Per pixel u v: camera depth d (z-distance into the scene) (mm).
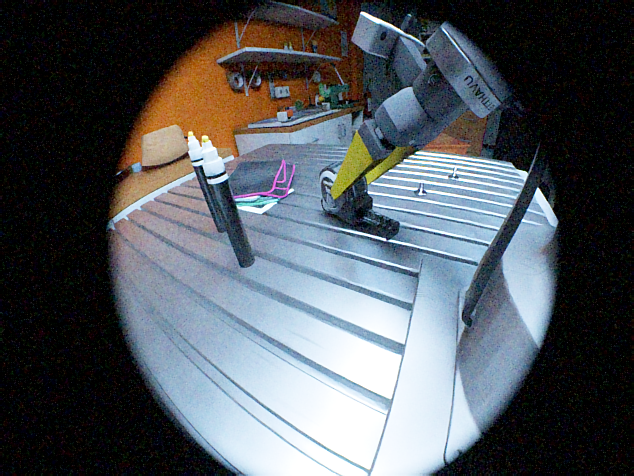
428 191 374
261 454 109
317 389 140
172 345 169
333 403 132
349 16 2458
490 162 493
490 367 85
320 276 236
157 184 658
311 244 279
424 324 152
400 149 247
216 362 158
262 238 293
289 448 112
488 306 95
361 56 2883
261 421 126
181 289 242
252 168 462
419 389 118
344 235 283
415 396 116
